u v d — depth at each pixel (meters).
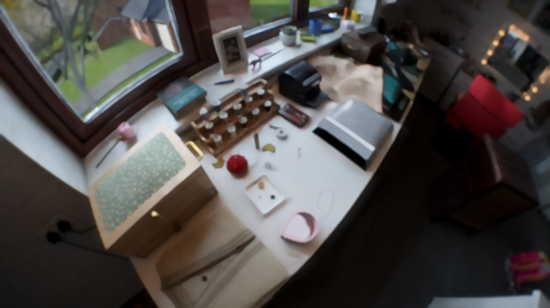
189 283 0.417
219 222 0.491
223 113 0.653
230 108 0.679
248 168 0.641
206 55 0.757
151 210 0.387
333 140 0.696
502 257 0.935
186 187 0.448
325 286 1.128
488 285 0.837
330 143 0.689
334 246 1.291
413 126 1.935
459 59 1.435
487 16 1.006
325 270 1.195
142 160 0.446
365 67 0.840
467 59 1.497
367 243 1.280
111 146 0.577
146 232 0.410
